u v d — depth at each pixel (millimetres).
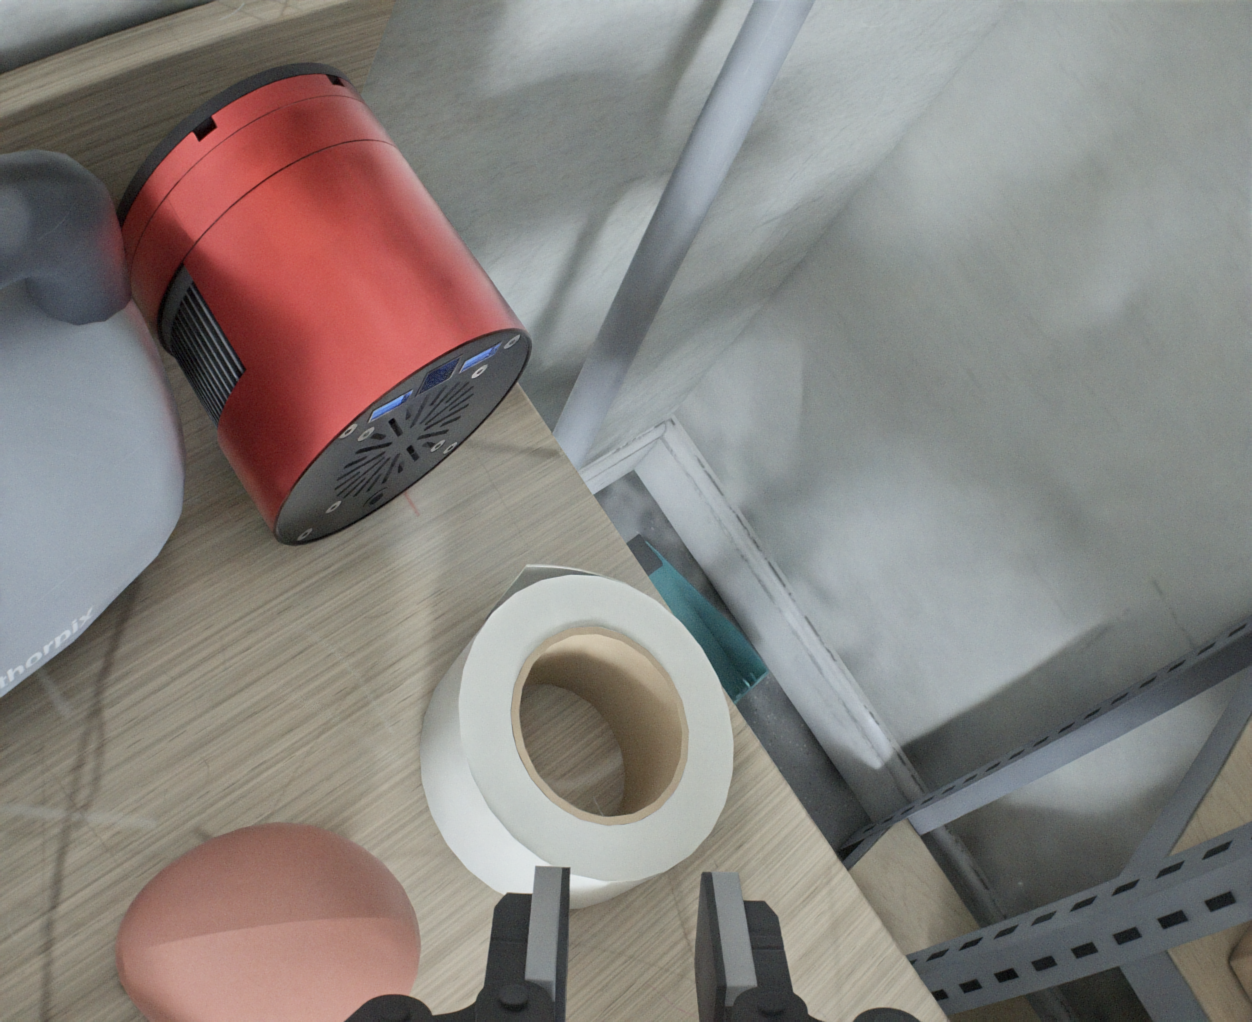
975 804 1284
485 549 397
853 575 1344
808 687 1456
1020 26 944
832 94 849
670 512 1515
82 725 315
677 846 337
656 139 713
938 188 1072
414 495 393
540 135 608
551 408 1070
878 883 1314
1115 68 897
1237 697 815
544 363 945
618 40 573
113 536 268
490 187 621
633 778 377
